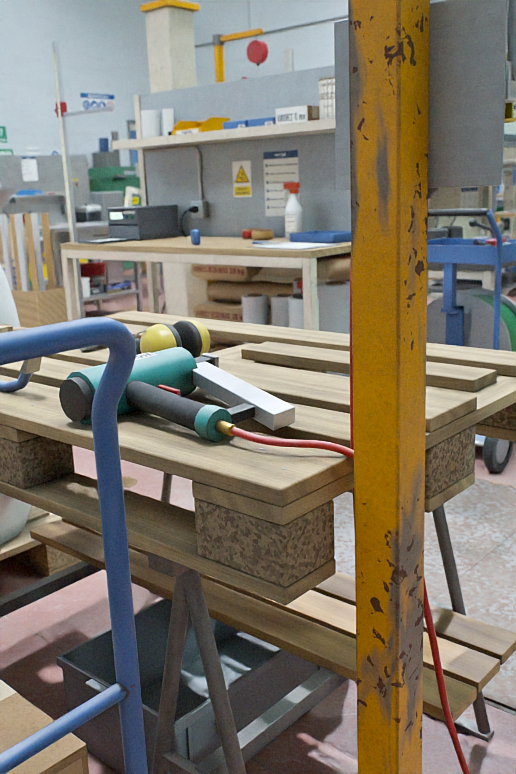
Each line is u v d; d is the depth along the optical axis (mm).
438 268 3736
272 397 1129
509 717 1721
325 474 945
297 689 1405
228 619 1613
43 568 2433
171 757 1258
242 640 2047
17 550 2320
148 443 1062
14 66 10499
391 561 906
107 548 912
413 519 914
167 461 1004
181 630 1170
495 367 1439
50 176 7346
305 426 1108
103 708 930
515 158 7985
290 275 4255
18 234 4924
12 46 10441
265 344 1686
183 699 1821
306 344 1715
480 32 774
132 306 7988
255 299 3586
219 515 962
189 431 1107
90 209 7486
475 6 772
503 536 2574
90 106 11461
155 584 1754
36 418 1202
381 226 822
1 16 10273
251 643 2032
